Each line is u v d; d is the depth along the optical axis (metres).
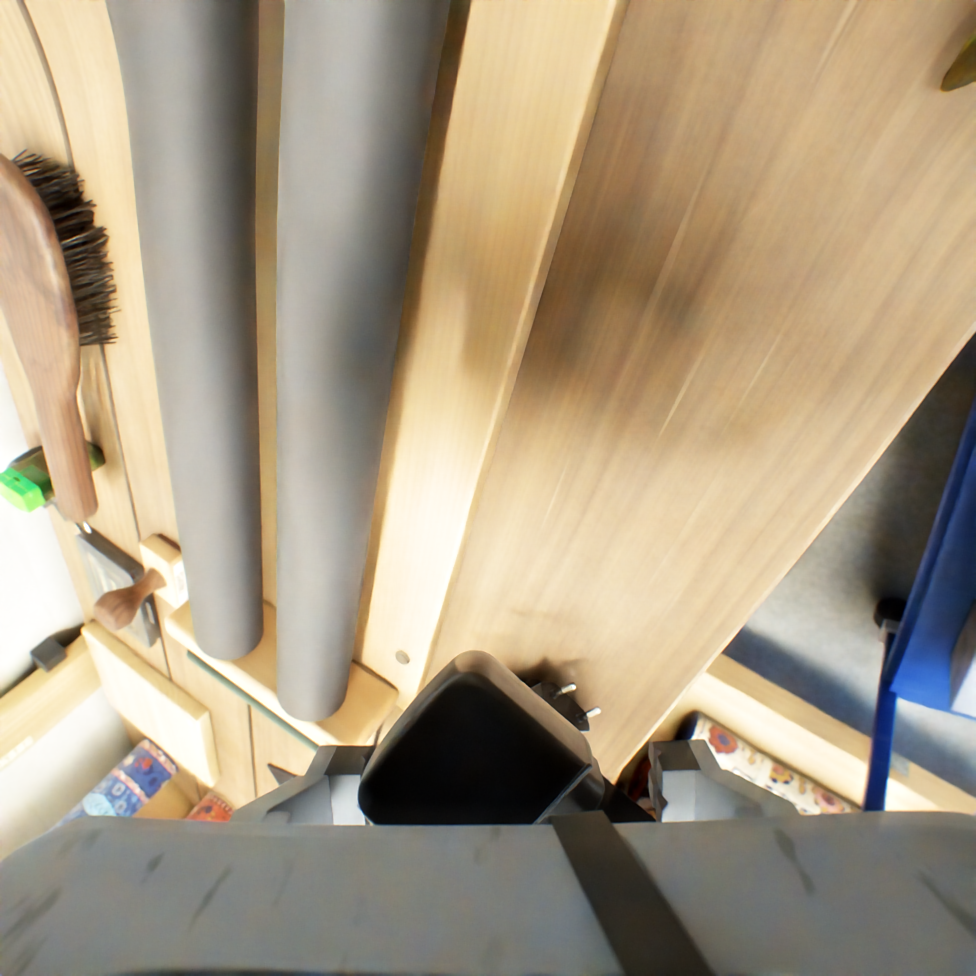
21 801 0.868
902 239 0.187
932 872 0.111
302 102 0.178
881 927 0.101
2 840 0.878
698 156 0.203
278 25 0.234
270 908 0.110
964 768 1.247
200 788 0.938
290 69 0.176
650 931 0.092
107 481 0.544
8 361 0.527
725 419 0.245
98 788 0.868
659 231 0.222
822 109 0.180
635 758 1.426
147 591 0.529
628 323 0.244
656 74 0.196
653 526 0.287
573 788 0.159
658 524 0.286
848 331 0.208
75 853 0.125
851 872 0.111
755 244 0.209
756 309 0.219
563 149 0.209
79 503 0.472
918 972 0.096
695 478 0.265
